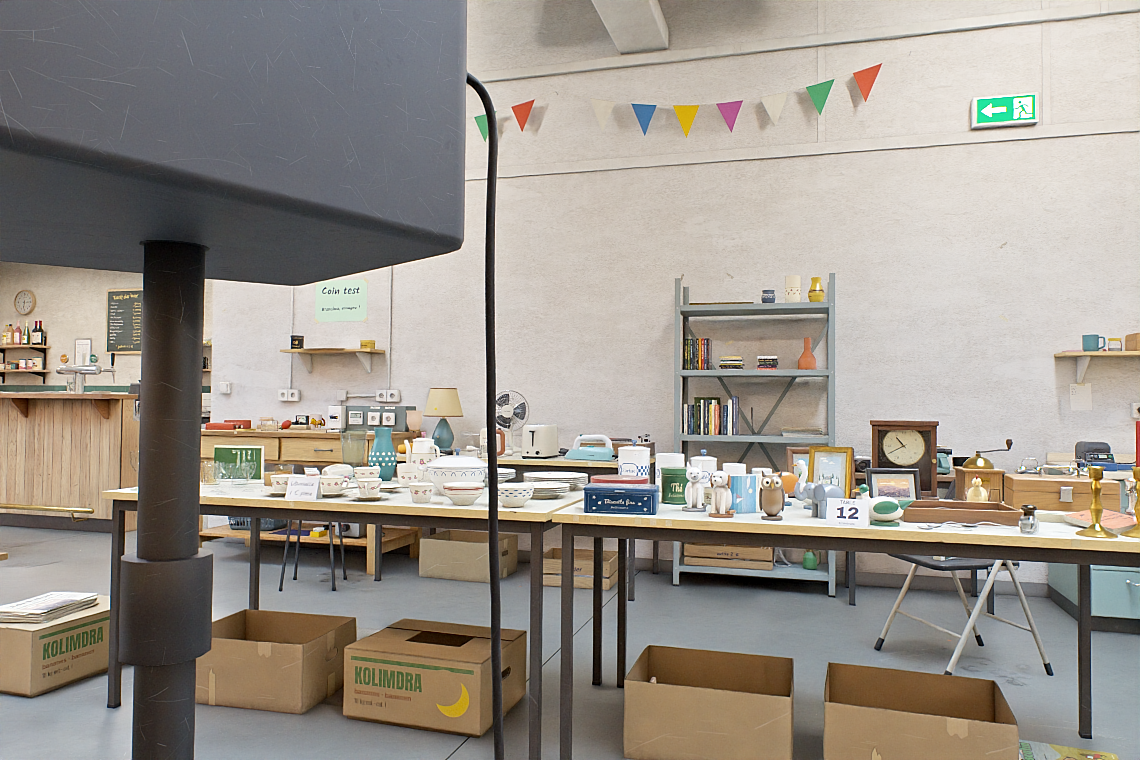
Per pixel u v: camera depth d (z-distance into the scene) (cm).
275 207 40.5
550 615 404.1
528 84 547.5
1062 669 327.9
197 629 48.7
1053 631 383.6
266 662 276.2
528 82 547.5
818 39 491.6
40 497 660.6
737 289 504.6
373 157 44.8
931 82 476.9
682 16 519.5
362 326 577.2
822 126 492.8
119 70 33.9
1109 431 446.1
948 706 248.8
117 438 640.7
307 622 314.1
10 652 288.0
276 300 597.8
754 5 506.9
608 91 531.7
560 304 536.5
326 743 250.3
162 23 35.4
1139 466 200.7
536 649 235.4
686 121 512.4
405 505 247.6
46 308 980.3
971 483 262.3
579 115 536.8
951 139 471.6
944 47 475.5
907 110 480.1
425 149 48.0
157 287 48.5
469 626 295.9
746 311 476.9
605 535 230.7
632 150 526.0
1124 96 448.9
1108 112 450.8
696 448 508.7
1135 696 297.8
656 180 521.0
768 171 501.5
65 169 33.7
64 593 323.2
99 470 644.7
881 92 484.4
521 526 237.8
